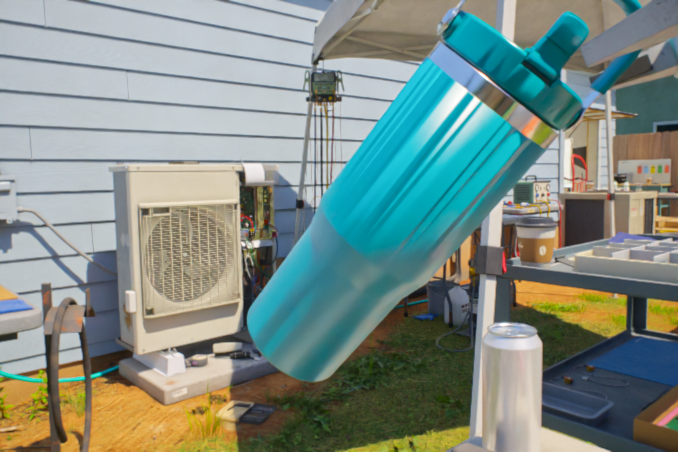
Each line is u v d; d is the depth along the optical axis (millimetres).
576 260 1172
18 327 1403
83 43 3099
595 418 1157
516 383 610
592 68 4346
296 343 350
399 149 302
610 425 1193
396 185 303
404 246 312
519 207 5376
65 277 3092
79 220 3124
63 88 3036
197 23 3555
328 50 3569
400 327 3870
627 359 1605
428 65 303
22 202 2935
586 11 3893
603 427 1184
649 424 1065
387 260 316
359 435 2300
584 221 5901
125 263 2857
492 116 281
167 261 3096
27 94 2928
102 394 2810
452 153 290
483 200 306
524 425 613
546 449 673
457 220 309
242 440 2250
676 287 998
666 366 1542
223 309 3117
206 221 3147
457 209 304
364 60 4556
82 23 3086
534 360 612
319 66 4232
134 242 2760
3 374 2786
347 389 2711
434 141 292
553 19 3895
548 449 673
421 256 318
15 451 2231
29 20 2909
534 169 6473
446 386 2823
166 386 2678
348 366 3150
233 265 3152
